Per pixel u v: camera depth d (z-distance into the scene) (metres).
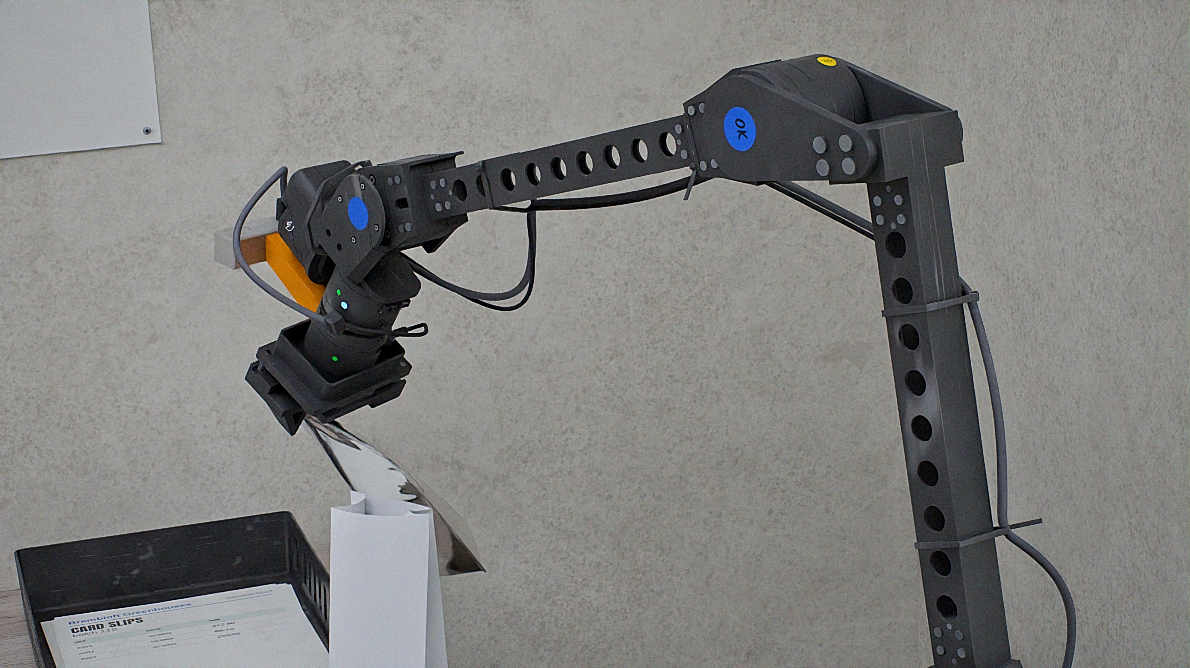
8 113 2.213
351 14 2.287
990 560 1.435
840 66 1.462
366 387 1.864
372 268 1.802
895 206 1.396
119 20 2.223
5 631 2.213
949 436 1.410
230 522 2.283
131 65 2.236
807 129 1.399
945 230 1.406
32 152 2.228
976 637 1.427
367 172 1.742
